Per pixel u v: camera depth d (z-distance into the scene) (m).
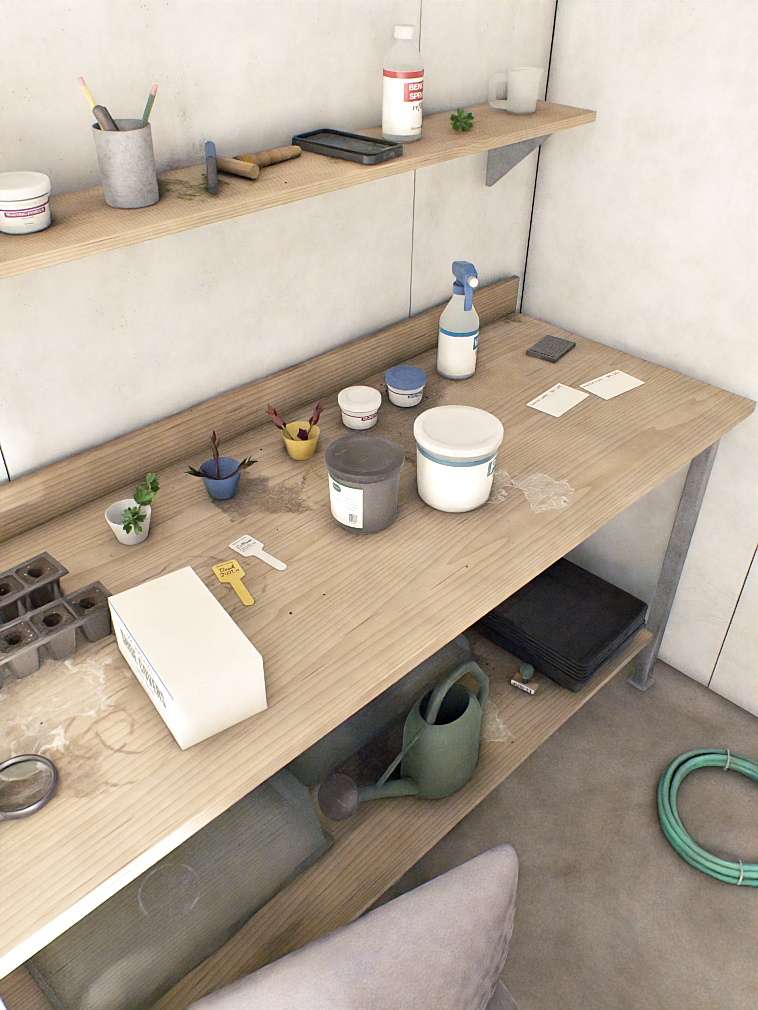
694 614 2.213
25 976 1.471
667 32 1.670
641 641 2.141
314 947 0.995
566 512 1.462
